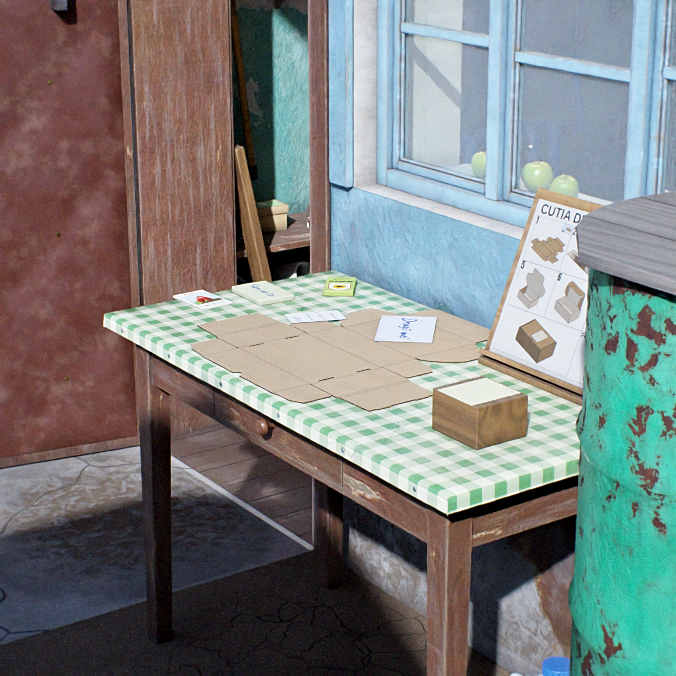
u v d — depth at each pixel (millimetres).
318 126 3618
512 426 2650
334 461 2796
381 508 2699
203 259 4616
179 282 4590
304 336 3183
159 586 3491
